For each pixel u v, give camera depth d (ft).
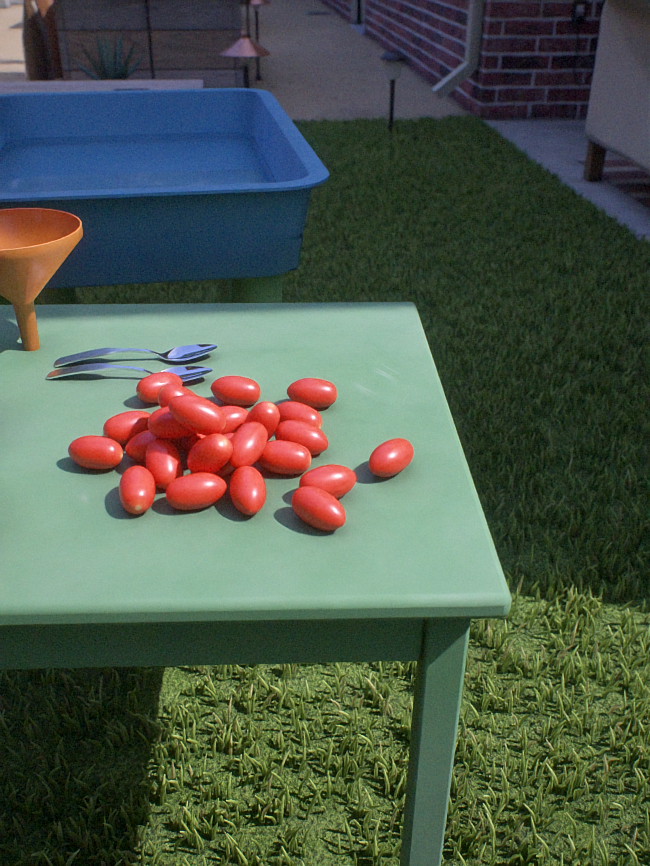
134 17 14.037
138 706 3.423
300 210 3.602
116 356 2.740
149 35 13.990
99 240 3.487
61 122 5.353
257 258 3.660
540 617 3.865
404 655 1.943
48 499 2.053
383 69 19.010
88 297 7.054
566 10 13.282
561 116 14.092
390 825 2.937
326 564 1.848
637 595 4.008
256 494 1.963
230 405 2.462
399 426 2.362
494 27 13.304
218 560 1.858
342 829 2.959
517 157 11.707
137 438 2.157
